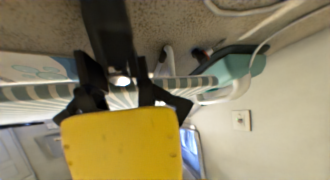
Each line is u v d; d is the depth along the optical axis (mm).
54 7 98
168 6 111
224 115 473
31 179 1631
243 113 381
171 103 85
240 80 238
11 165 1451
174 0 106
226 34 168
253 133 370
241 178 475
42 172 1716
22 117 243
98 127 72
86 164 72
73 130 74
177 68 275
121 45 63
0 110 146
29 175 1621
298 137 265
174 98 85
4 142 1436
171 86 156
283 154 303
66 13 104
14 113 182
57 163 1755
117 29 52
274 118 301
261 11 129
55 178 1775
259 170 384
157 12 116
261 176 383
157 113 71
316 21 166
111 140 70
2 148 1401
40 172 1709
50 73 206
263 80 303
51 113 242
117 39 58
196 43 181
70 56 168
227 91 426
